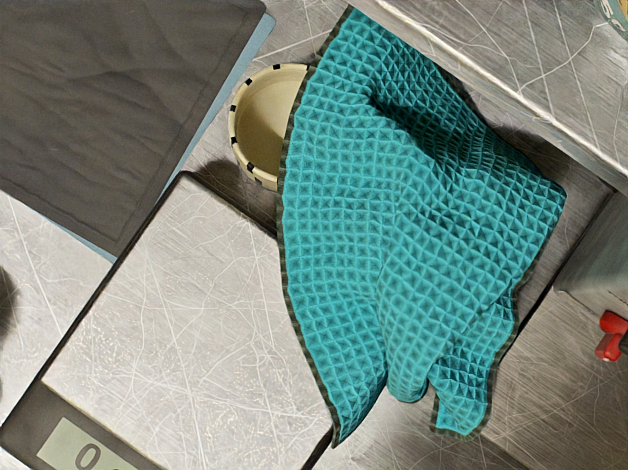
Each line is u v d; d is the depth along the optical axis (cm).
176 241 99.8
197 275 99.7
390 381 99.1
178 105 106.5
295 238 99.3
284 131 106.1
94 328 99.5
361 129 97.6
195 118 106.5
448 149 99.0
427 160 96.1
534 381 104.5
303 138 98.7
